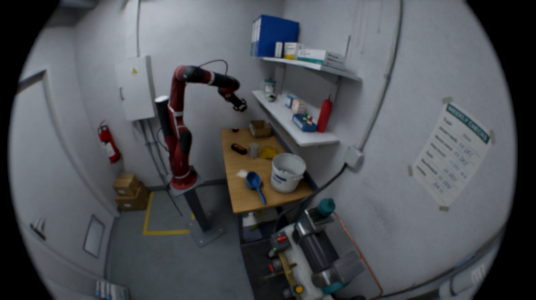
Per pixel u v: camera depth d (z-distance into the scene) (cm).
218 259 122.9
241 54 114.9
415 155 33.6
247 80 132.6
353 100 58.5
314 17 65.1
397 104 37.9
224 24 92.7
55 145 40.7
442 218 20.8
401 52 29.2
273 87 120.6
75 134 66.2
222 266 117.5
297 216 113.4
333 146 76.9
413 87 29.7
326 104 63.8
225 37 100.8
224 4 80.2
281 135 142.3
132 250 102.4
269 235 127.3
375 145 50.9
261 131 142.0
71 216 50.2
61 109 42.0
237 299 91.9
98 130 92.0
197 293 89.6
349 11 41.6
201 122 144.4
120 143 120.4
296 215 114.9
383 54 36.8
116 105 96.8
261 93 126.8
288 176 81.5
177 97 79.1
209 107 137.6
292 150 124.4
